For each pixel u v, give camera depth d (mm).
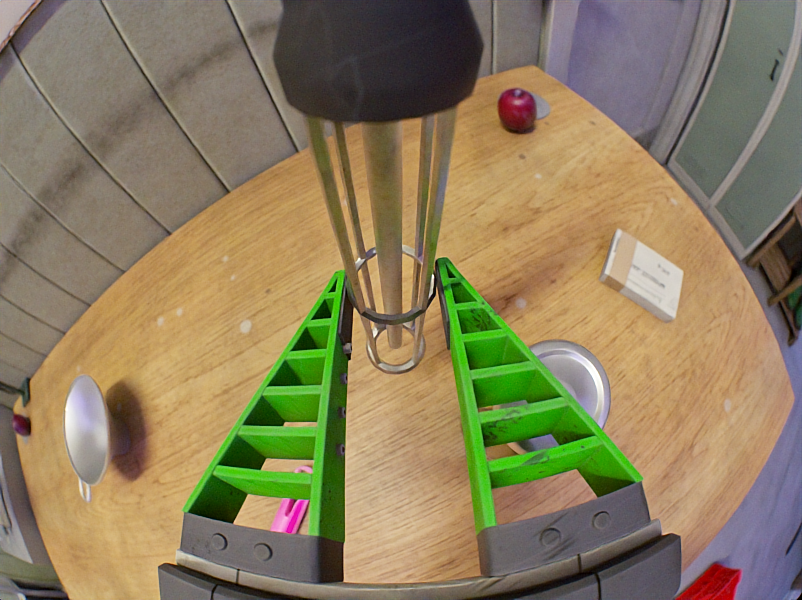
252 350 298
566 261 291
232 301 323
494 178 339
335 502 73
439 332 282
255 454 86
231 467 70
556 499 210
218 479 71
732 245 956
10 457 233
